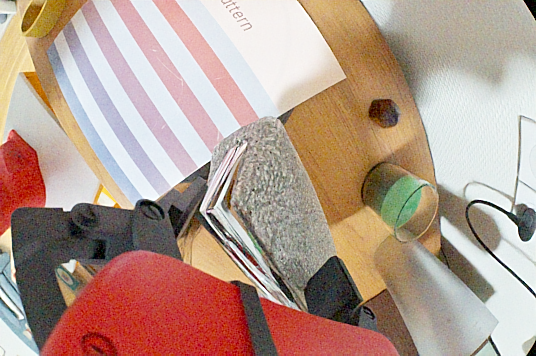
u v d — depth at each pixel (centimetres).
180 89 20.9
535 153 5.2
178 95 21.1
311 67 20.9
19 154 23.4
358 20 19.2
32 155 25.3
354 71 21.8
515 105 6.9
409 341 23.7
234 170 9.6
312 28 19.1
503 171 12.7
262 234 9.6
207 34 18.8
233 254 8.8
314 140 24.8
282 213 11.2
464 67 12.6
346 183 27.2
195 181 9.6
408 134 25.2
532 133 5.1
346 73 21.9
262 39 19.5
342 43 20.5
